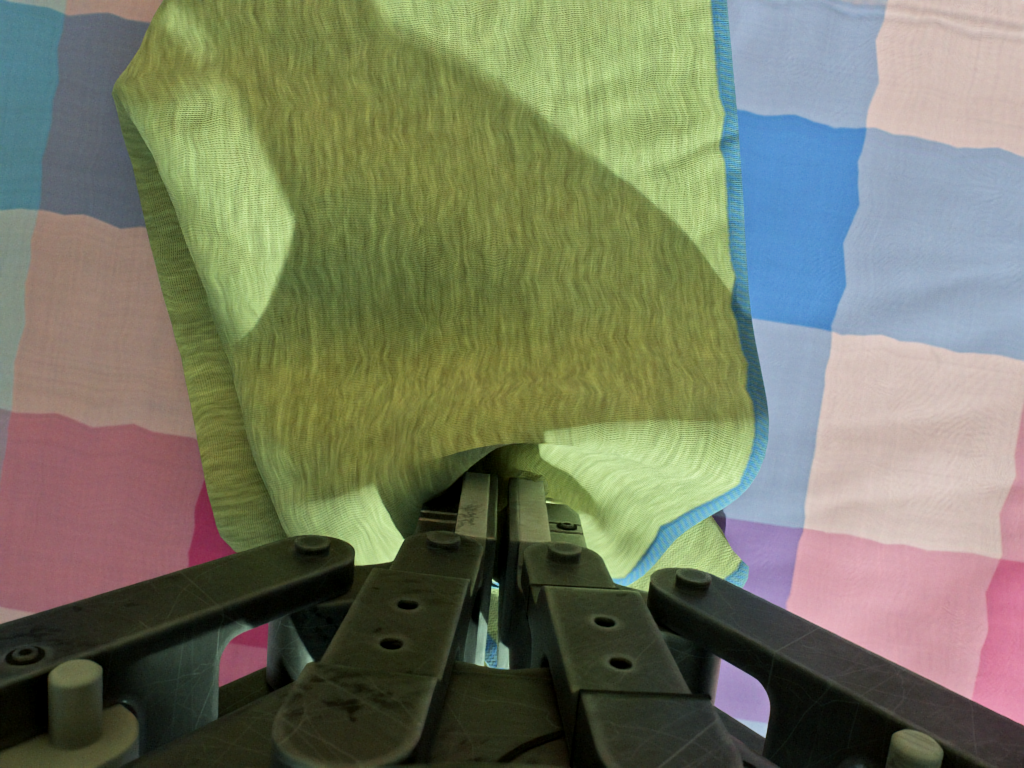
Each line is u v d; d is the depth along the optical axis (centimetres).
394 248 18.1
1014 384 18.9
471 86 18.6
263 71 17.9
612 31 18.5
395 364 18.0
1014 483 18.9
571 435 15.4
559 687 8.9
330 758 6.5
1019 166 18.7
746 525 19.0
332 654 8.5
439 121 18.5
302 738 6.7
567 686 8.5
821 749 10.0
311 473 16.8
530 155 18.6
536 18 18.5
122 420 18.9
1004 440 18.9
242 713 8.4
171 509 19.0
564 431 15.3
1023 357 18.9
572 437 15.4
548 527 14.2
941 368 18.9
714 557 18.3
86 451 19.0
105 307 18.9
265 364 18.1
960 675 19.1
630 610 10.1
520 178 18.5
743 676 19.1
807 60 18.7
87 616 9.7
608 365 17.2
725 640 11.1
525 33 18.5
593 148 18.6
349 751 6.6
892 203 18.8
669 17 18.5
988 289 18.8
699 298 18.5
